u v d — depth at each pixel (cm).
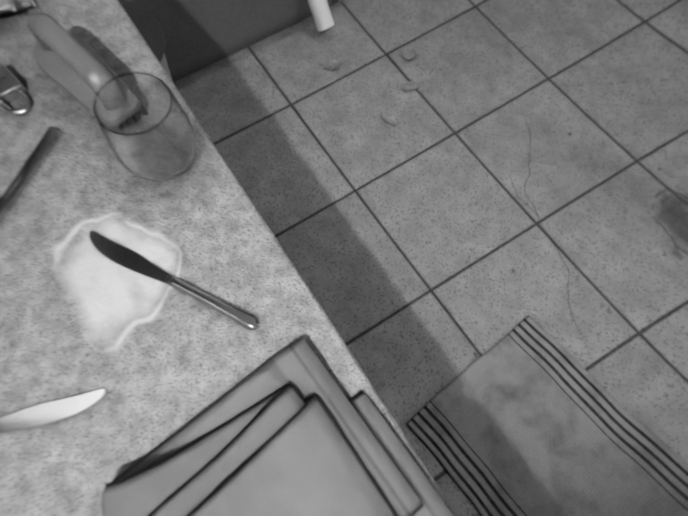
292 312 51.1
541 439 126.7
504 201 153.1
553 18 180.8
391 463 44.1
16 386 48.5
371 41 177.9
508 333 137.1
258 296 51.8
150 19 126.9
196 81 171.4
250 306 51.4
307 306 51.4
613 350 135.9
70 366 49.2
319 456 42.4
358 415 45.8
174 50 161.4
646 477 123.9
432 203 153.1
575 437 126.8
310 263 145.6
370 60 174.7
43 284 52.4
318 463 42.1
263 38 178.2
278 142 161.9
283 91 169.8
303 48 176.8
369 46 177.0
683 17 178.5
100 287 52.2
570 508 121.1
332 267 145.1
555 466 124.4
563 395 130.7
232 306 50.7
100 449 46.3
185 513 41.1
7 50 64.2
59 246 54.0
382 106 167.2
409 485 43.5
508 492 122.2
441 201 153.3
